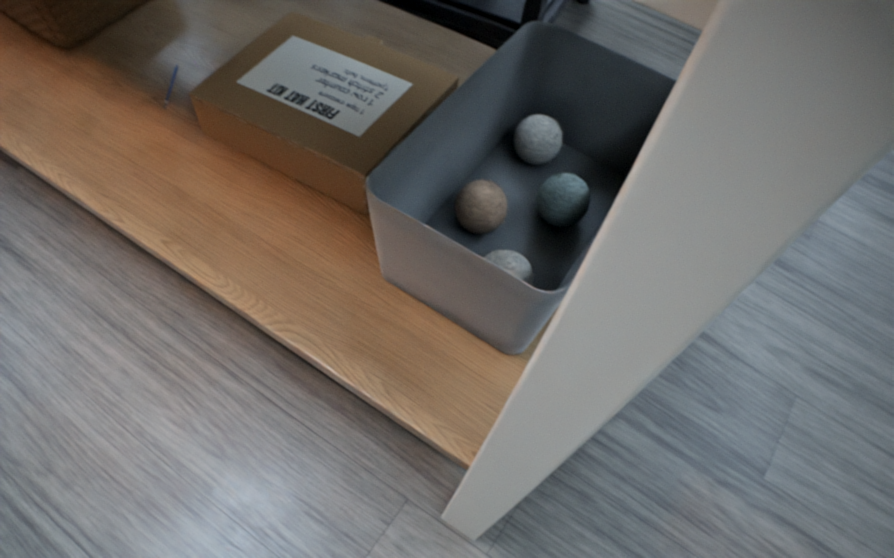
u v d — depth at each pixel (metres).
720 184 0.164
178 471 0.835
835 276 0.966
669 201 0.182
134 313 0.944
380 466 0.835
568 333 0.280
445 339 0.666
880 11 0.110
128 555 0.785
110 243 1.006
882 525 0.782
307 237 0.727
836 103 0.127
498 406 0.632
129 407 0.876
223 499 0.818
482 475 0.539
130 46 0.905
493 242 0.714
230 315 0.939
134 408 0.875
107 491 0.823
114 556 0.785
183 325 0.933
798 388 0.876
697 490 0.812
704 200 0.173
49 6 0.829
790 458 0.828
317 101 0.725
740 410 0.862
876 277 0.965
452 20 1.086
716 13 0.129
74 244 1.007
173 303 0.951
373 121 0.707
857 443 0.836
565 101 0.737
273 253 0.718
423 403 0.635
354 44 0.775
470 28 1.080
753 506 0.800
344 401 0.876
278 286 0.698
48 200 1.054
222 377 0.895
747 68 0.134
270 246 0.722
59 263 0.991
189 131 0.812
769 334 0.917
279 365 0.902
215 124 0.766
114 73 0.876
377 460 0.839
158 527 0.802
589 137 0.756
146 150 0.799
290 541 0.793
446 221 0.728
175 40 0.907
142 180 0.775
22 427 0.864
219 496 0.819
